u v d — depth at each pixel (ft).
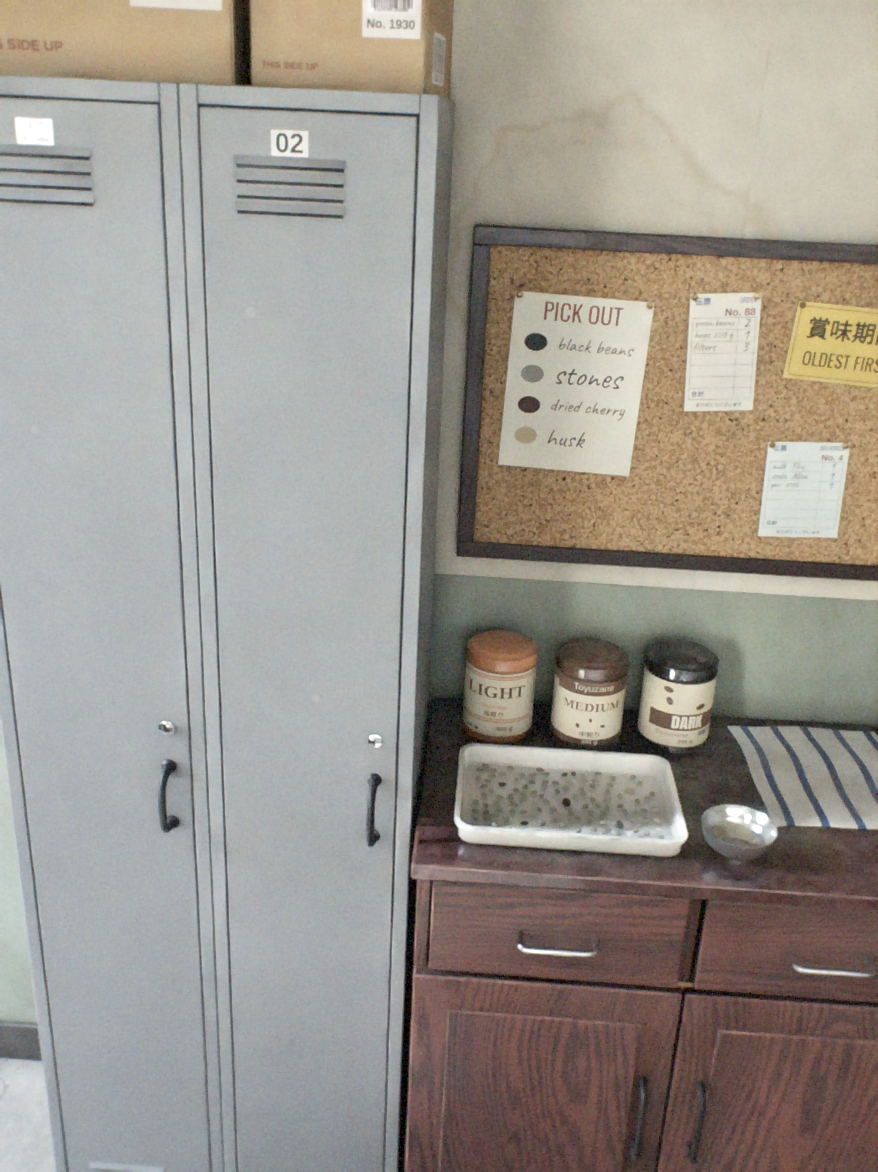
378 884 5.152
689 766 5.593
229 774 4.971
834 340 5.274
